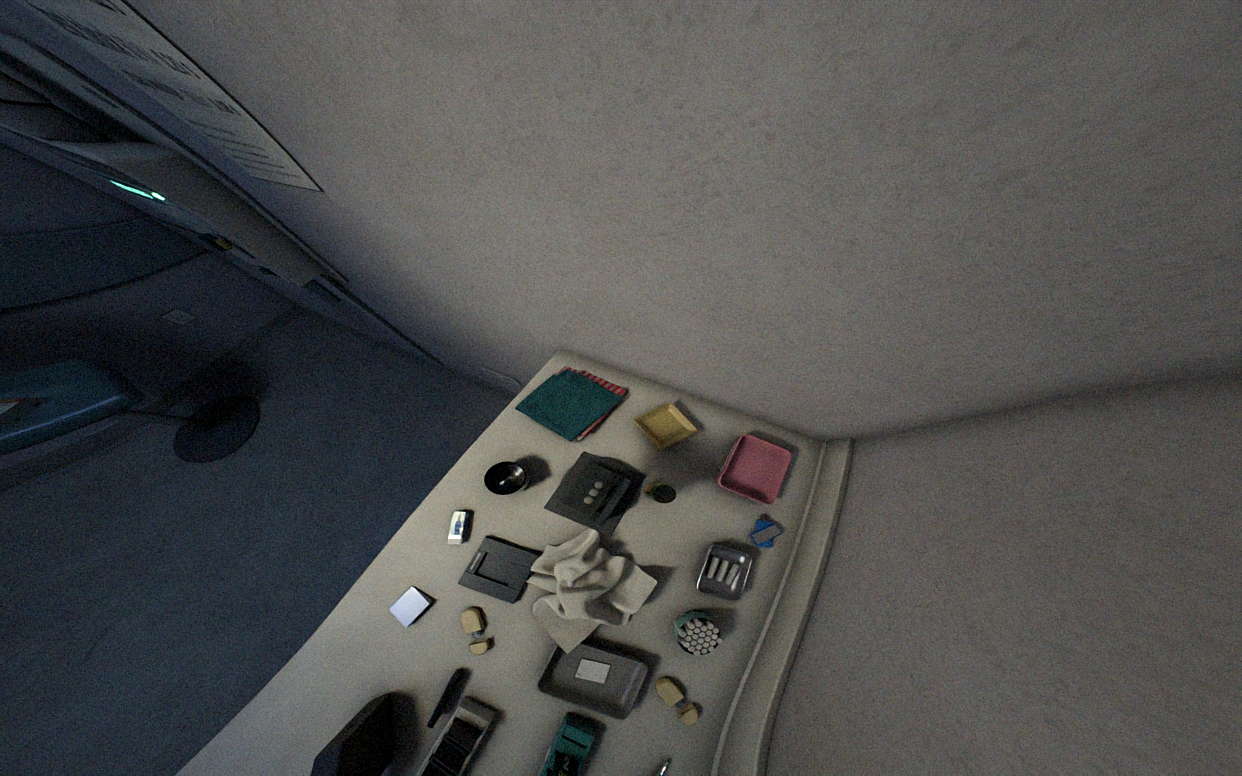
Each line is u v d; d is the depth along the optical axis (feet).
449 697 0.920
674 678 1.035
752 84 0.404
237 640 2.719
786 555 1.336
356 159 0.887
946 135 0.369
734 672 1.054
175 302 3.627
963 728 0.536
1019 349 0.638
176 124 1.072
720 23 0.350
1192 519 0.460
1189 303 0.432
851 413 1.273
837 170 0.479
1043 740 0.475
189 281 3.648
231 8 0.582
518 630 1.106
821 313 0.825
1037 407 0.752
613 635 1.120
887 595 0.839
